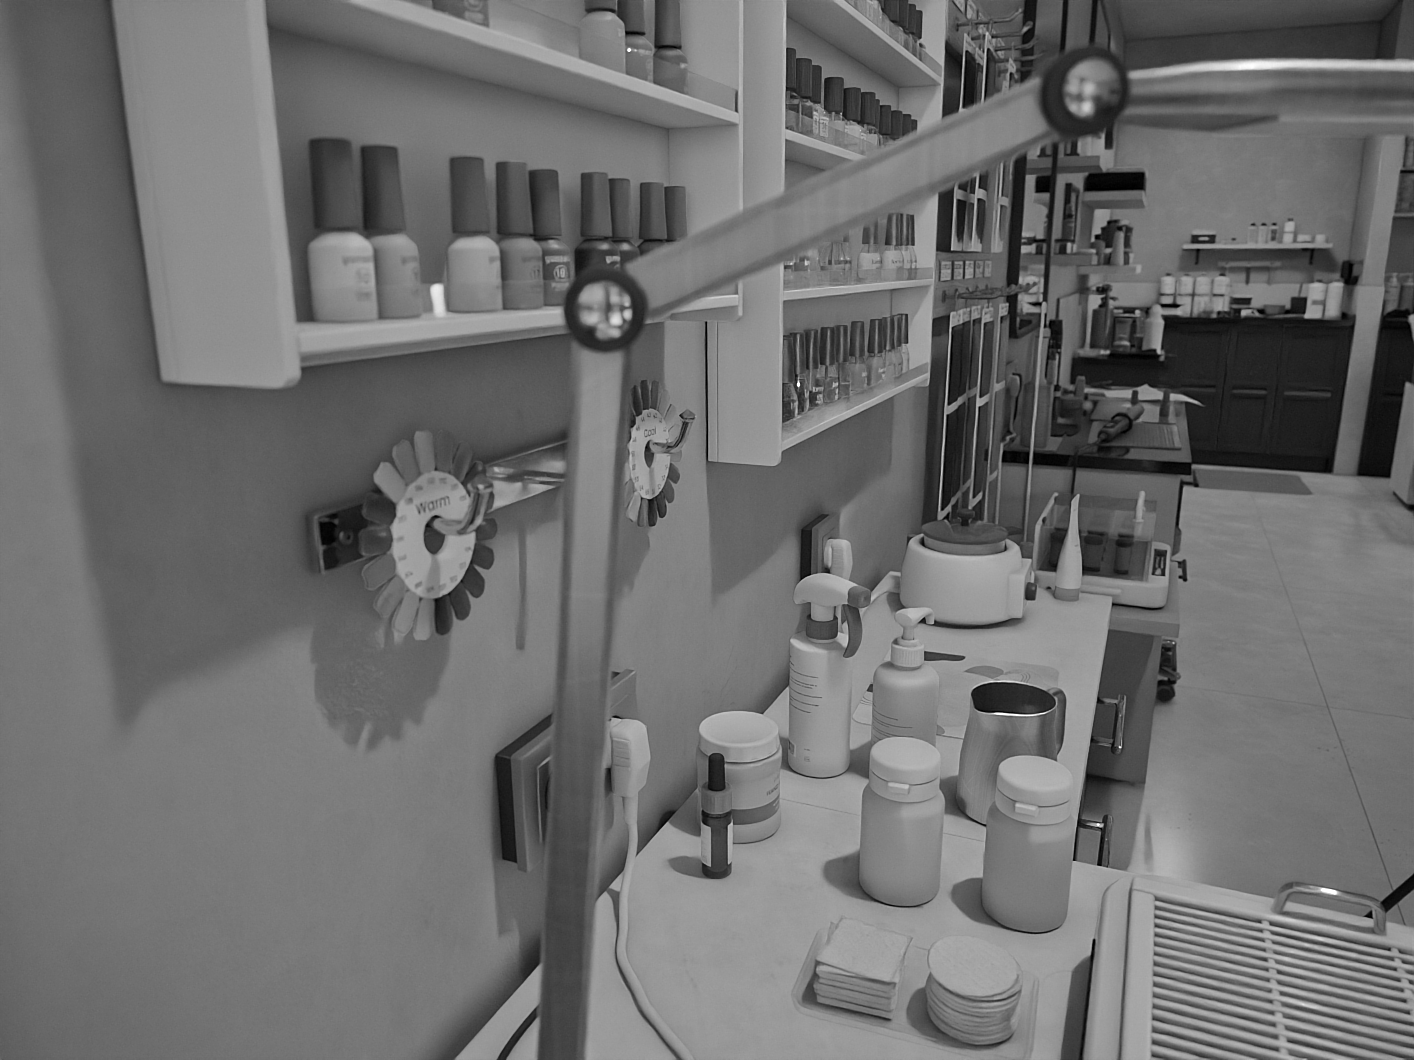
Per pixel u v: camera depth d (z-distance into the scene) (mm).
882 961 654
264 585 467
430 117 521
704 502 927
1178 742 2663
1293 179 6182
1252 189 6282
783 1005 661
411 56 487
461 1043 649
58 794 384
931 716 921
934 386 1846
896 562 1694
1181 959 587
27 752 371
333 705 515
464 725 620
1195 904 635
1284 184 6208
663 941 725
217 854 456
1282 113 306
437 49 472
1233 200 6338
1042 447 2370
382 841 560
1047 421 2355
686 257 321
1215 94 301
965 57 1599
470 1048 626
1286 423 5987
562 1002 388
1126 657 2377
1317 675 3081
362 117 478
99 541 390
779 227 320
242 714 462
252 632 463
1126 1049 515
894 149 317
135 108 377
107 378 386
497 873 670
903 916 750
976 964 637
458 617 555
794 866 814
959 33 1662
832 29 1022
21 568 363
